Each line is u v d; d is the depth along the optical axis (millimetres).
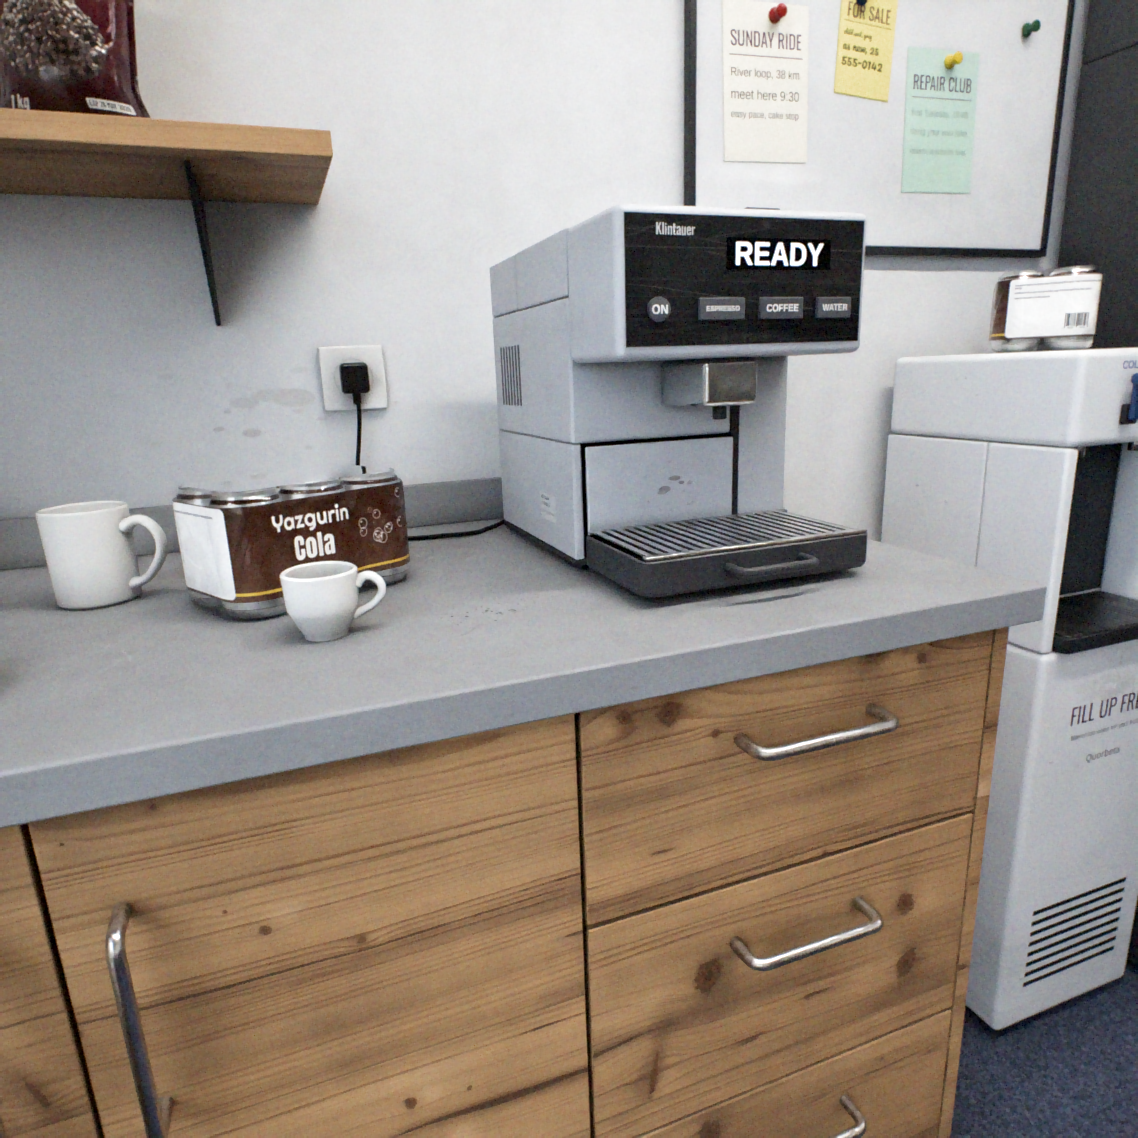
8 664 608
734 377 725
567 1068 668
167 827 499
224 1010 542
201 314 961
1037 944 1276
